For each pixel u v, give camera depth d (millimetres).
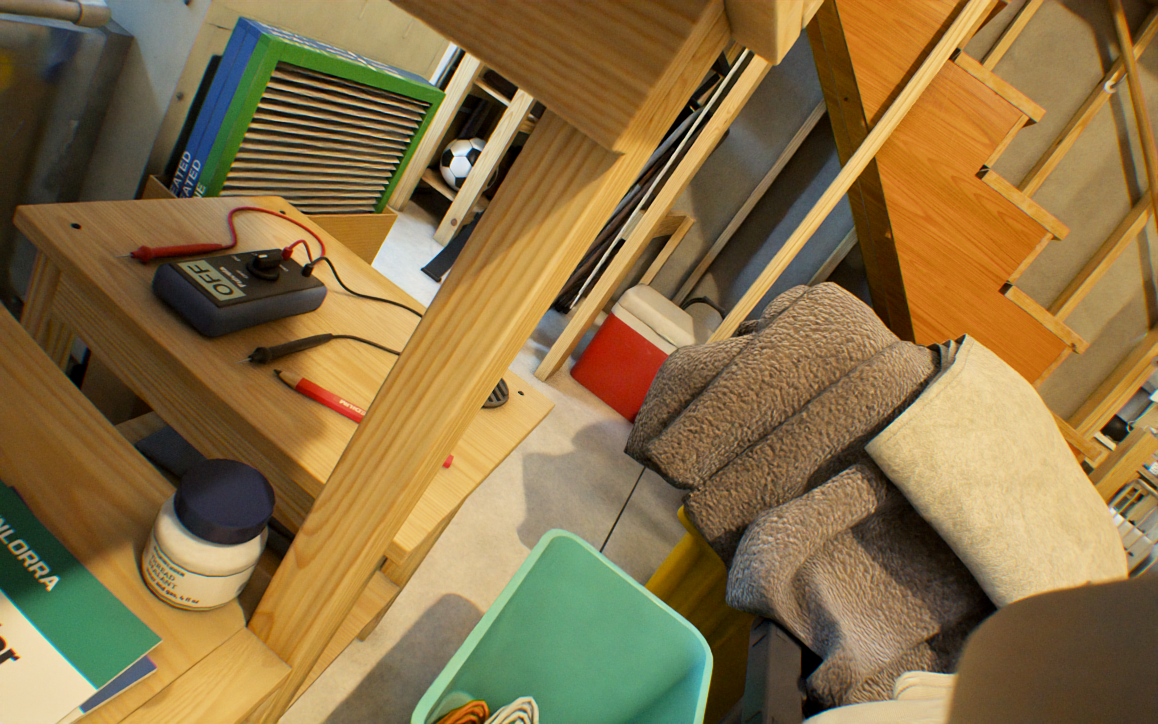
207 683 307
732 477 881
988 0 1354
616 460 1700
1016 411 794
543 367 1824
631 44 209
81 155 744
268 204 738
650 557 1413
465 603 1004
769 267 1615
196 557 316
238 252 614
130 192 750
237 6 700
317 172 905
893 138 1558
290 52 694
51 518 323
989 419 763
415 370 279
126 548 339
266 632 343
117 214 542
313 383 507
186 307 477
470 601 1014
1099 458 3507
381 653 842
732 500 878
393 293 737
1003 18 2214
